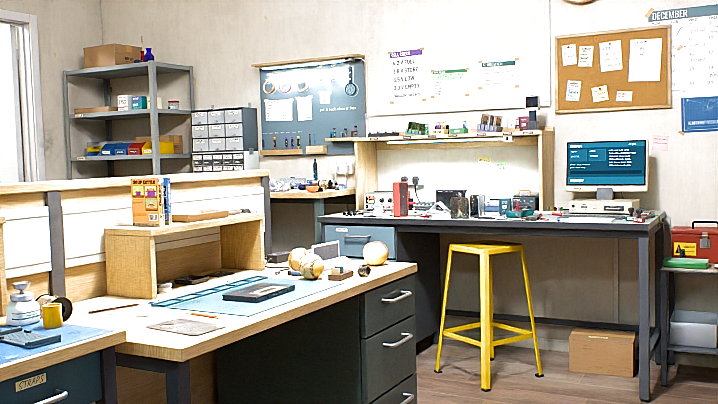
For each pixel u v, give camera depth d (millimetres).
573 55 3789
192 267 2236
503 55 3977
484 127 3842
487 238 4092
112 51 4917
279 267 2305
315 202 3966
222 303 1755
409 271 2266
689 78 3539
